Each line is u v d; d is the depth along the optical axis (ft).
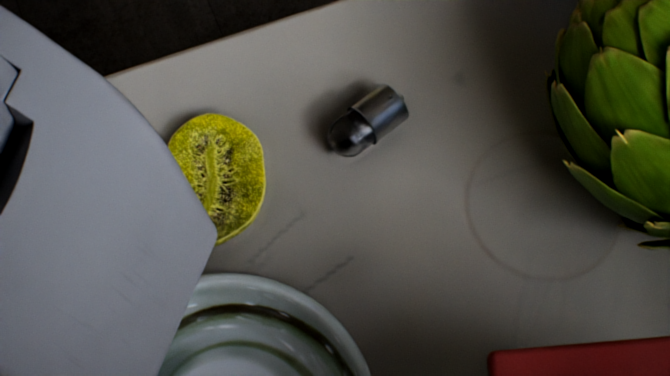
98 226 1.257
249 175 1.776
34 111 1.222
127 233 1.281
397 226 1.784
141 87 1.829
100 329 1.265
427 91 1.856
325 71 1.856
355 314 1.738
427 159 1.821
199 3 4.950
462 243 1.782
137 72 1.837
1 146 1.234
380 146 1.823
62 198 1.232
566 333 1.748
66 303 1.234
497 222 1.796
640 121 1.574
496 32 1.897
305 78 1.851
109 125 1.265
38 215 1.217
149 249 1.306
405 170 1.813
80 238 1.243
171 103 1.824
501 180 1.818
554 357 1.375
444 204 1.800
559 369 1.371
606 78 1.584
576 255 1.787
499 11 1.909
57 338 1.228
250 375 1.671
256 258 1.755
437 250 1.776
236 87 1.839
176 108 1.822
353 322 1.734
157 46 4.877
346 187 1.799
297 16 1.884
